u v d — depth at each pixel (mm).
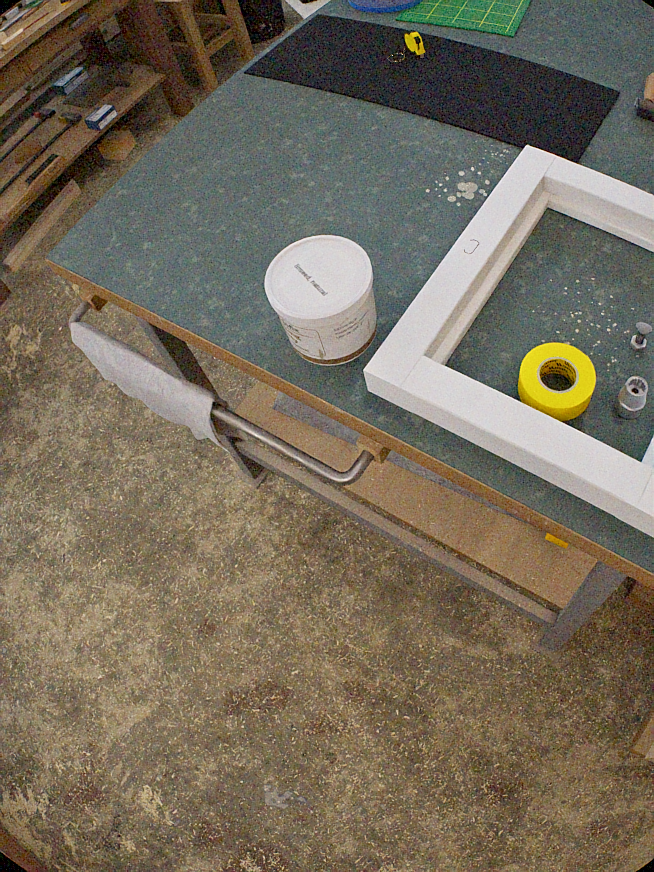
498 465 688
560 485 660
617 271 768
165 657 1524
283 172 933
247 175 943
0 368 2010
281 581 1562
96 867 1296
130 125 2469
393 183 888
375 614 1494
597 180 781
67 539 1703
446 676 1406
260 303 831
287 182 922
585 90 923
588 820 1199
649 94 876
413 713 1382
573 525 647
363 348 765
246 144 977
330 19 1115
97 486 1758
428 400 685
